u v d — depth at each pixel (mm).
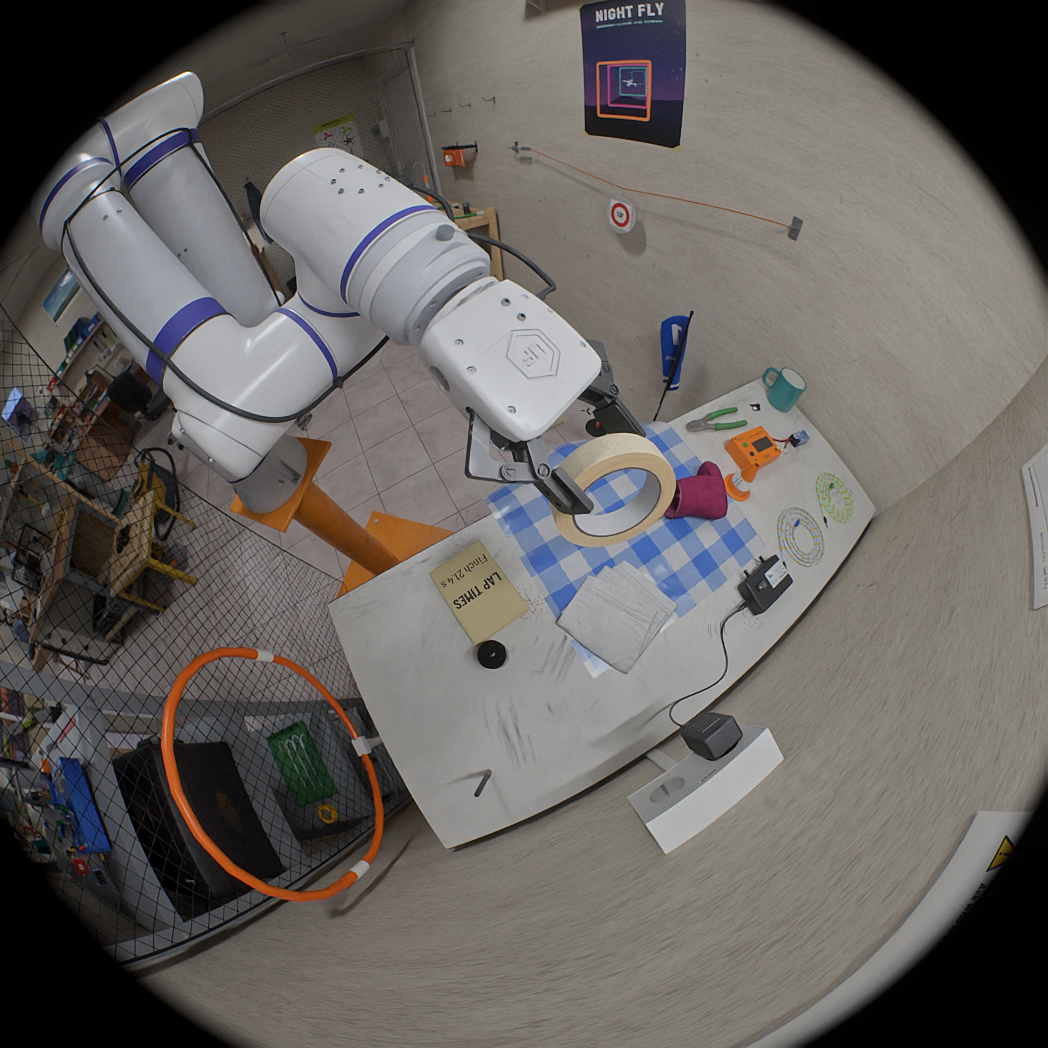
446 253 162
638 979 67
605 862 232
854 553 531
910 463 416
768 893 86
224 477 521
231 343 193
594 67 314
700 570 539
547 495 243
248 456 233
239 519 1617
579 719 466
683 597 524
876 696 173
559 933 144
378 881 335
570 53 289
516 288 204
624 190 700
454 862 359
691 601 520
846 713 195
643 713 460
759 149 280
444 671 508
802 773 178
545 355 209
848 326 423
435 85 722
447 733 468
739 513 574
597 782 463
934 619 158
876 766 110
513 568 567
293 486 636
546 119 631
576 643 511
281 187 119
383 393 1875
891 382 387
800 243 397
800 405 679
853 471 598
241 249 294
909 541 318
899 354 333
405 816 736
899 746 103
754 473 527
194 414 184
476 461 213
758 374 761
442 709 484
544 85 476
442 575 562
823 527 547
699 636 497
